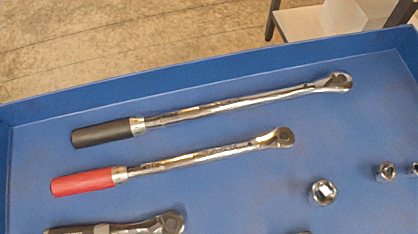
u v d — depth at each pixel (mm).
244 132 434
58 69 1504
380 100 452
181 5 1698
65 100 424
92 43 1581
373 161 402
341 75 441
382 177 364
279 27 1311
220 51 1518
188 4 1700
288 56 457
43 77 1483
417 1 515
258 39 1551
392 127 427
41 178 407
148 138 434
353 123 434
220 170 407
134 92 450
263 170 405
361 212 368
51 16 1715
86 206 387
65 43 1593
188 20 1634
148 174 387
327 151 414
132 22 1645
